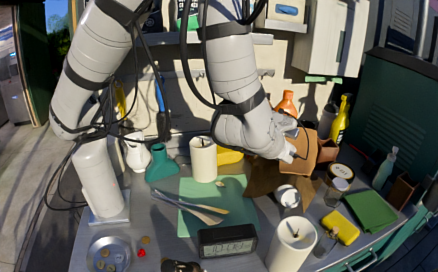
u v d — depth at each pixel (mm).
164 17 578
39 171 1813
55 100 298
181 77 689
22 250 991
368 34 977
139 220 504
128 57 611
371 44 1016
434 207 434
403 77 585
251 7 537
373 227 470
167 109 287
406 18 963
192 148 596
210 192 613
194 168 629
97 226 466
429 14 983
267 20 578
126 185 614
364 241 444
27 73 2261
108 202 465
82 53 229
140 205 549
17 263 880
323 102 906
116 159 623
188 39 497
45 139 2409
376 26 959
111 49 238
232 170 708
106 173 441
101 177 430
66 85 269
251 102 274
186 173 684
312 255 428
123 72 631
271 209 560
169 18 584
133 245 436
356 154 814
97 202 451
